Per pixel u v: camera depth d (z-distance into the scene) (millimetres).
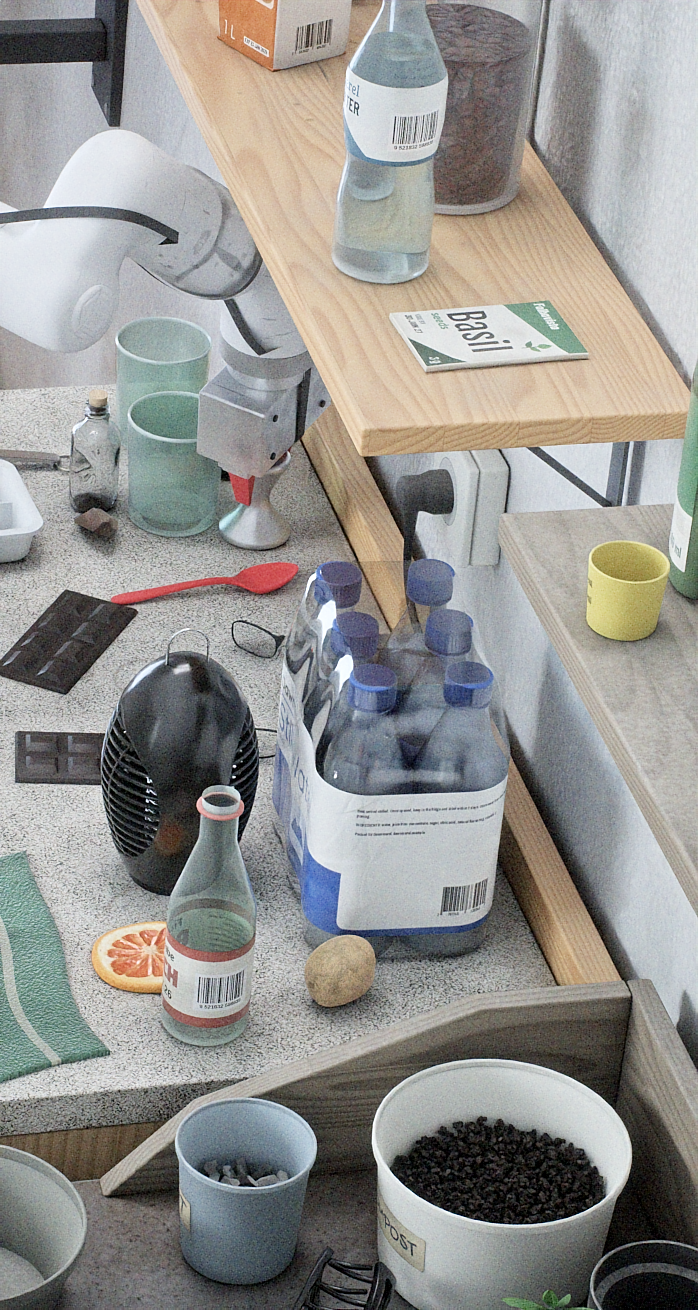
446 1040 2511
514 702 2874
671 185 2474
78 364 4448
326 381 2441
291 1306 2440
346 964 2606
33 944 2660
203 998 2561
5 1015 2594
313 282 2520
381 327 2475
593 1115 2485
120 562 3092
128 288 4137
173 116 3880
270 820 2810
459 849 2634
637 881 2630
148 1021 2604
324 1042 2600
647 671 2141
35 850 2757
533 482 2794
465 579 2977
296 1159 2468
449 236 2591
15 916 2685
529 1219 2435
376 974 2667
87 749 2858
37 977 2629
